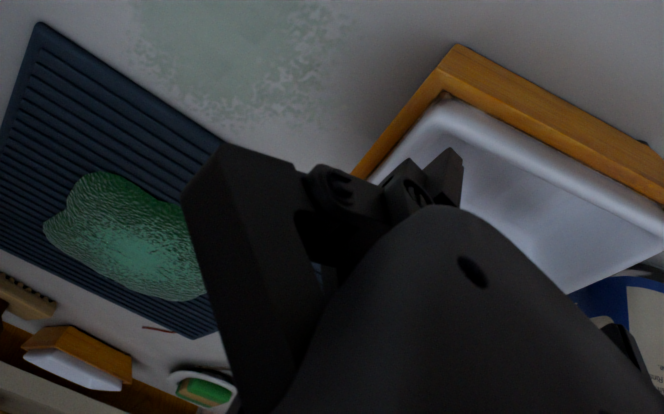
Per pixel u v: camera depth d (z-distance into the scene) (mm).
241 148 94
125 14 242
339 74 241
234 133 293
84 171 349
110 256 434
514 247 90
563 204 241
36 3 249
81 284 533
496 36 206
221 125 290
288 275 80
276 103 266
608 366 83
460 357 56
